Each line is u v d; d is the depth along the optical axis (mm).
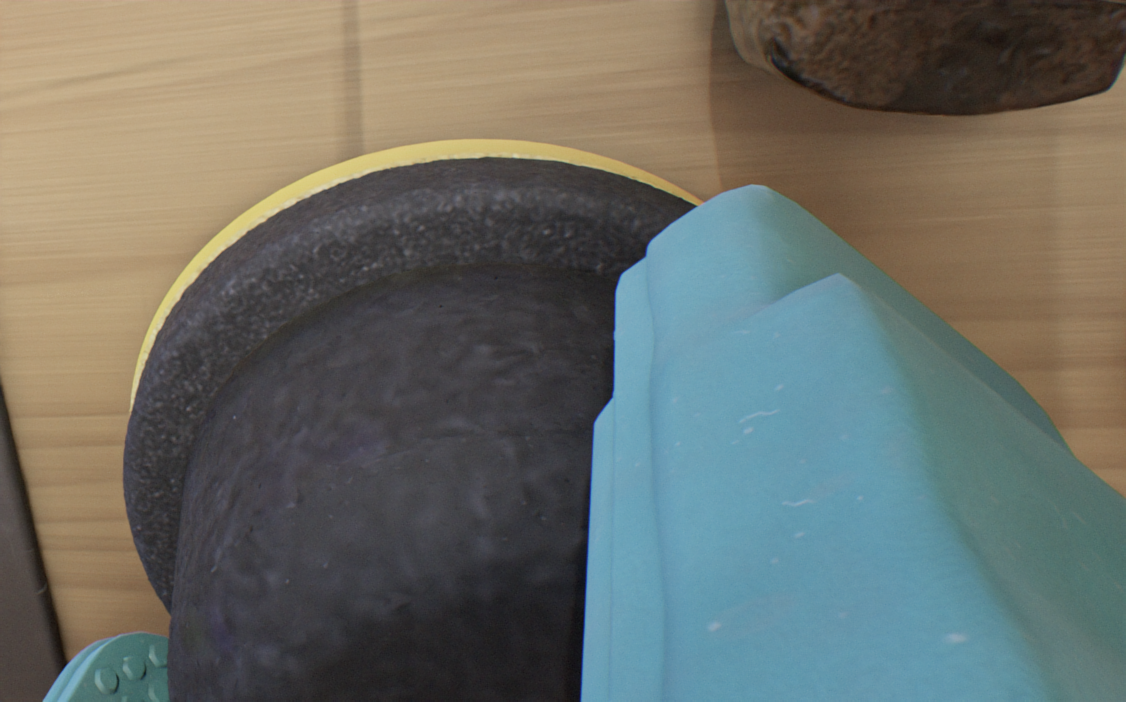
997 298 102
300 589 75
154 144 116
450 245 95
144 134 116
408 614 70
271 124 112
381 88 108
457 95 106
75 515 141
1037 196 98
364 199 98
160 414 110
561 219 92
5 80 117
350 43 107
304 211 103
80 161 119
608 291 90
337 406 83
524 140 106
